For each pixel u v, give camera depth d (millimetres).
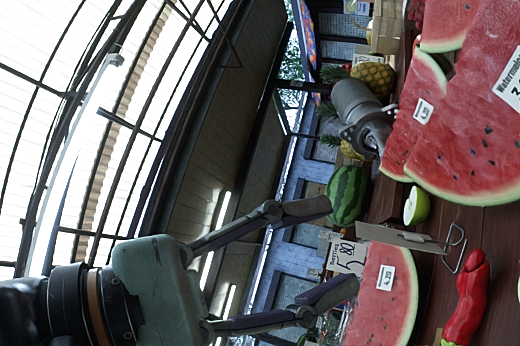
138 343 74
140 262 87
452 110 192
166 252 93
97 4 1587
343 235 2105
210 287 2741
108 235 1150
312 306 120
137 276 84
